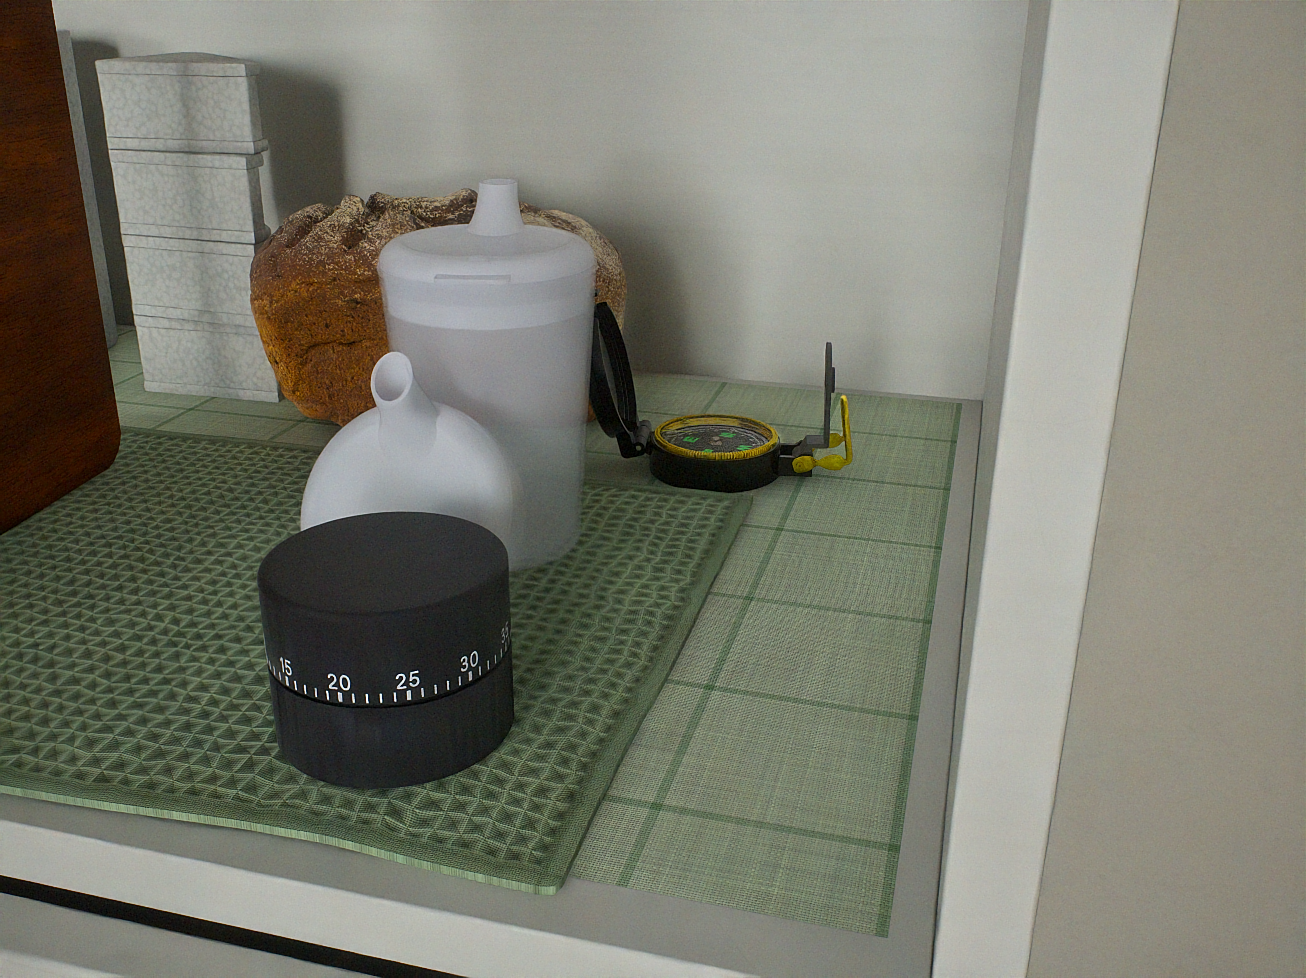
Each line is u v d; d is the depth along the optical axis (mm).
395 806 313
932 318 624
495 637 324
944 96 585
